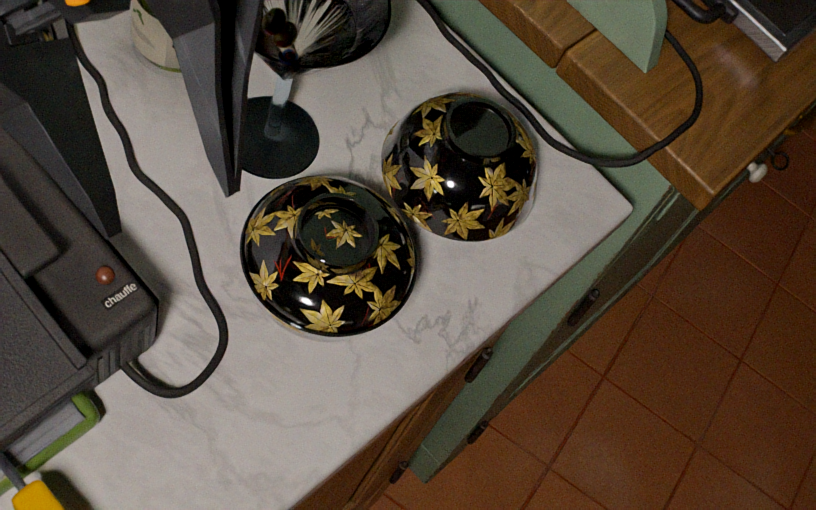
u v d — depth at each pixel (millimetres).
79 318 632
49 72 379
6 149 675
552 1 920
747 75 938
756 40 937
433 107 781
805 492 1786
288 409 721
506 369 1273
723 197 1829
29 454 625
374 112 862
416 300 787
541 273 825
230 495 682
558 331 1217
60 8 344
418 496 1618
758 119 913
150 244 755
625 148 933
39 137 364
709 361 1870
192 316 736
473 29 992
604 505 1685
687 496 1728
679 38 938
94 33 833
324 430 720
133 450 680
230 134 367
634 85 894
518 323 1202
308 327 689
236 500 681
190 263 756
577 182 878
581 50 898
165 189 780
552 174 876
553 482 1683
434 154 760
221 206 785
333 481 1023
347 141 841
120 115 802
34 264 614
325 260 680
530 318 1179
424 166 760
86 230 663
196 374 716
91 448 673
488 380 1317
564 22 910
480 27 984
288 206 708
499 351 1262
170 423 695
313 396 730
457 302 794
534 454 1699
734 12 928
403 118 795
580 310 1130
